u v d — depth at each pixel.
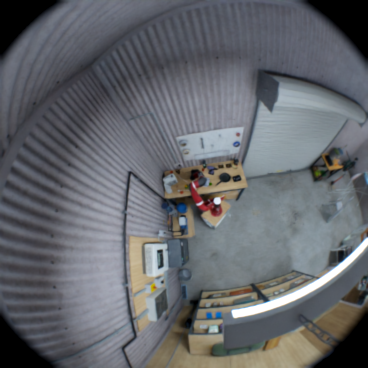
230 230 2.711
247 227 2.638
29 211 0.317
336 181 2.205
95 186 0.871
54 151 0.509
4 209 0.166
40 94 0.246
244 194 2.957
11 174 0.219
